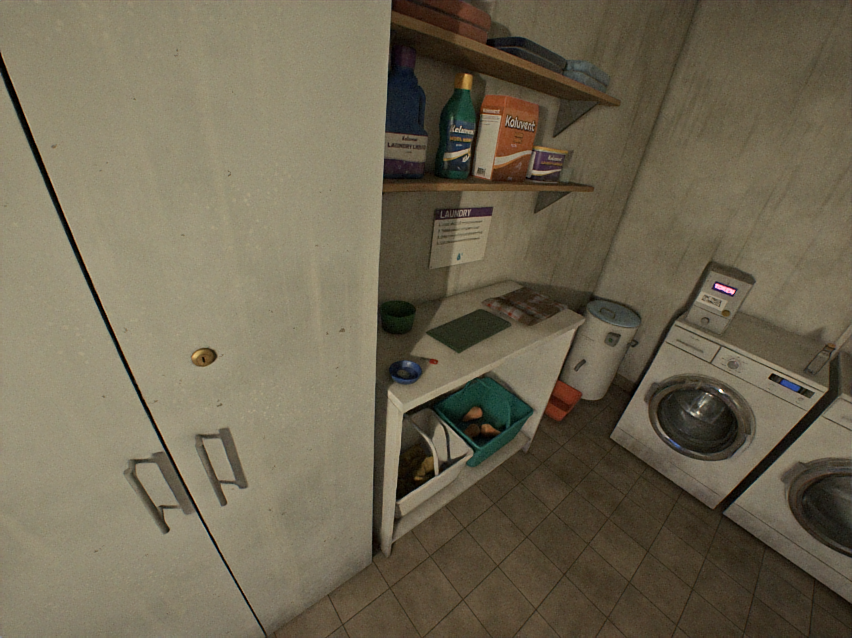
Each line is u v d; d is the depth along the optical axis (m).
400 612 1.159
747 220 1.665
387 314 1.170
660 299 2.104
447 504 1.545
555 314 1.377
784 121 1.457
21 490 0.401
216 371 0.507
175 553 0.617
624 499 1.653
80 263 0.349
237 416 0.568
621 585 1.303
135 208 0.354
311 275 0.536
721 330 1.450
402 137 0.787
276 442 0.654
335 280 0.569
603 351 2.044
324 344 0.618
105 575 0.539
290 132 0.418
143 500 0.477
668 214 1.943
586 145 1.530
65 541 0.468
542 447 1.900
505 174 1.067
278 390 0.599
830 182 1.397
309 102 0.415
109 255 0.358
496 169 1.029
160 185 0.359
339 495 0.881
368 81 0.447
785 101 1.435
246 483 0.652
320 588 1.074
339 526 0.958
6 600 0.448
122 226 0.354
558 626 1.166
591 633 1.154
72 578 0.501
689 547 1.461
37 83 0.267
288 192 0.453
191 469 0.556
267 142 0.407
